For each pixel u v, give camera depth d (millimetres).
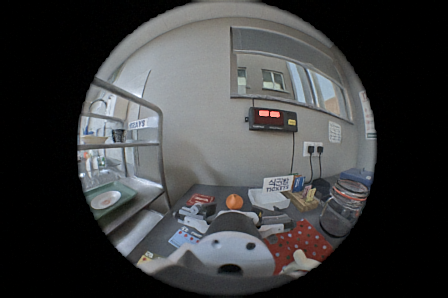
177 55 371
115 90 88
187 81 381
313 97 380
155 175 431
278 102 358
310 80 369
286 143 369
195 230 147
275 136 372
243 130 380
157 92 397
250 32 329
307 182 349
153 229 115
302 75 402
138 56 390
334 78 300
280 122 326
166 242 96
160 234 110
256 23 297
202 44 355
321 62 294
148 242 77
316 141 353
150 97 402
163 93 394
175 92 389
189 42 357
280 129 330
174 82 386
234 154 390
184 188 420
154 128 411
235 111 377
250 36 335
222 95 375
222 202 270
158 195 270
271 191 201
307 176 370
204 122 390
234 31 337
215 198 293
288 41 308
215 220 63
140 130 421
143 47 378
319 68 309
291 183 199
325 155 352
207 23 325
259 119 332
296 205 201
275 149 375
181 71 378
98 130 494
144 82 391
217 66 364
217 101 379
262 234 60
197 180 411
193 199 254
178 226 149
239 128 381
